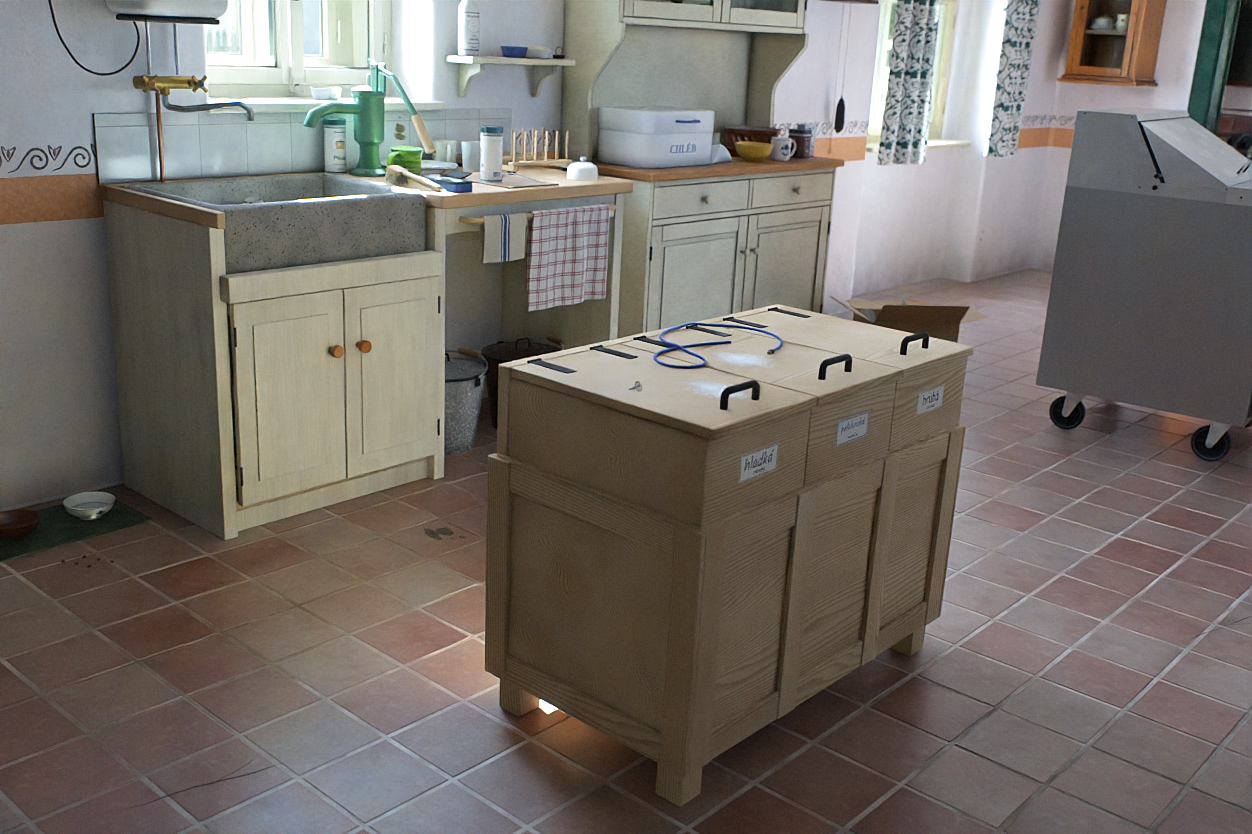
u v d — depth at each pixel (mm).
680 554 2064
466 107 4209
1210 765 2434
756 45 5253
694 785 2232
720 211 4630
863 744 2444
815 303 5271
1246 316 4063
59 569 3017
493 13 4202
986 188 7257
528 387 2256
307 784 2227
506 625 2416
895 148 6253
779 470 2180
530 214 3698
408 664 2660
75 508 3254
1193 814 2273
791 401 2158
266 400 3192
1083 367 4416
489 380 4172
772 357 2450
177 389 3246
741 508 2116
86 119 3263
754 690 2294
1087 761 2426
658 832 2142
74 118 3239
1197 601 3172
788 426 2168
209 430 3173
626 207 4386
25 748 2287
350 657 2674
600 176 4099
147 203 3166
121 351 3419
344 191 3682
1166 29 7172
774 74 5220
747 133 5056
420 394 3579
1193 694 2704
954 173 7306
